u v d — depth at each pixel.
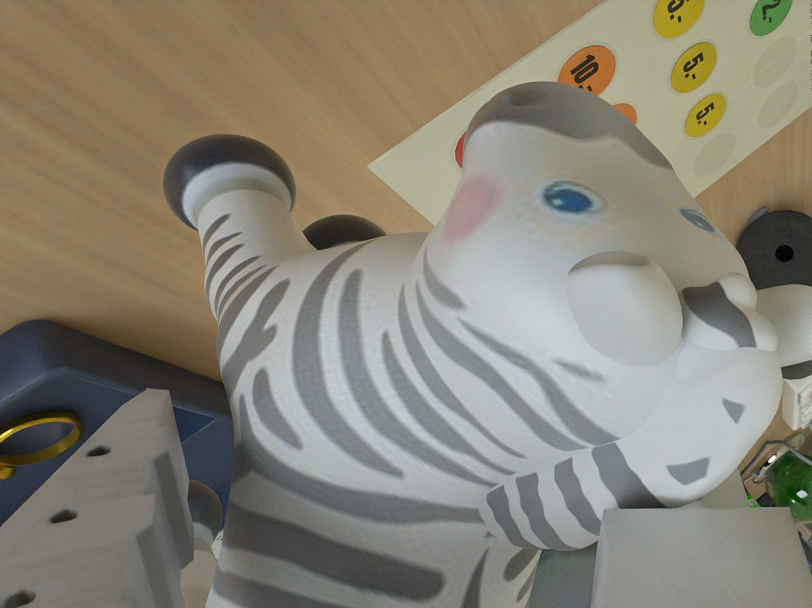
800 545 0.062
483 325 0.060
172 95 0.170
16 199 0.164
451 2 0.203
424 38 0.205
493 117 0.069
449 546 0.081
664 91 0.298
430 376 0.071
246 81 0.180
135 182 0.179
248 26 0.171
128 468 0.071
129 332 0.209
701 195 0.390
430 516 0.078
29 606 0.056
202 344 0.230
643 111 0.298
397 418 0.074
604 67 0.262
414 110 0.221
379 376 0.074
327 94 0.197
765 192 0.444
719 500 0.079
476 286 0.059
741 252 0.450
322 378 0.076
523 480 0.076
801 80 0.371
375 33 0.194
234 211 0.108
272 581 0.080
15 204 0.164
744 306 0.063
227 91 0.178
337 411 0.075
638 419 0.064
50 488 0.067
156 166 0.180
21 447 0.209
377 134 0.218
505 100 0.071
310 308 0.080
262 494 0.079
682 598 0.055
